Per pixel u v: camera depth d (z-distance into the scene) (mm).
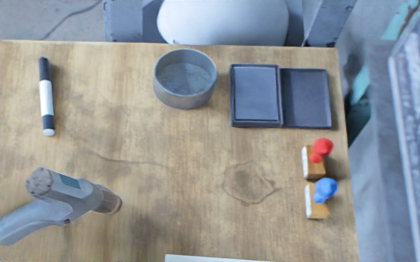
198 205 768
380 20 1062
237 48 860
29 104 824
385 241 1007
